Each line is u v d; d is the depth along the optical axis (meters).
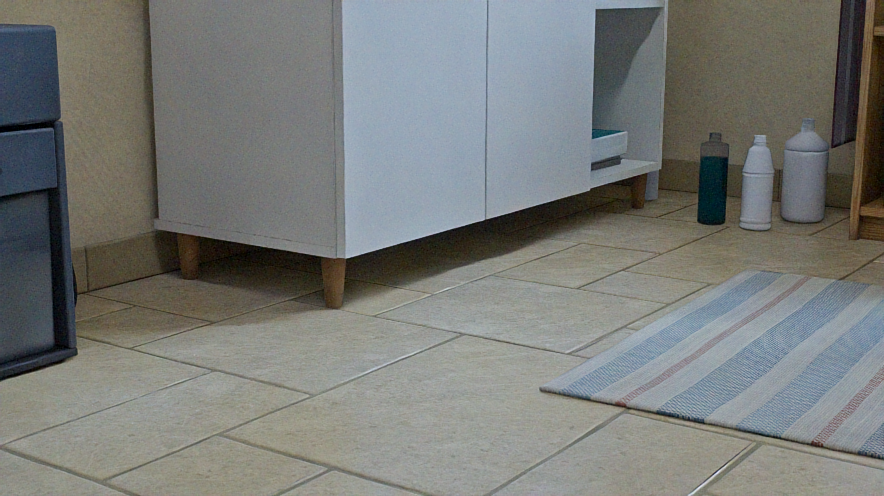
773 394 1.546
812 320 1.888
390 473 1.302
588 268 2.246
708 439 1.402
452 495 1.247
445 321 1.890
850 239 2.502
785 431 1.411
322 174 1.893
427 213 2.063
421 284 2.124
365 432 1.421
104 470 1.308
